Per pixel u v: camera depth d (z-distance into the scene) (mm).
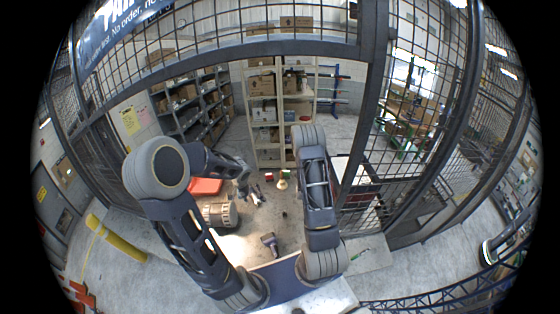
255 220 862
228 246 721
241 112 4826
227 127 4062
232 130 3986
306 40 199
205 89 2842
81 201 1269
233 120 4590
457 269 780
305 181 374
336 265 310
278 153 2581
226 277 231
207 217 709
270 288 403
